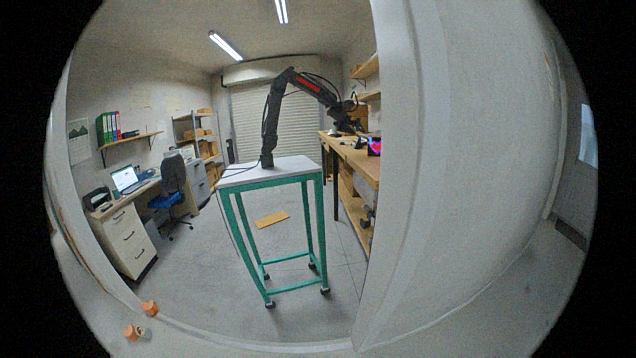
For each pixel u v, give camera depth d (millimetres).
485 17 124
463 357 273
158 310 543
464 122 199
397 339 530
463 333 421
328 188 2681
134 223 802
